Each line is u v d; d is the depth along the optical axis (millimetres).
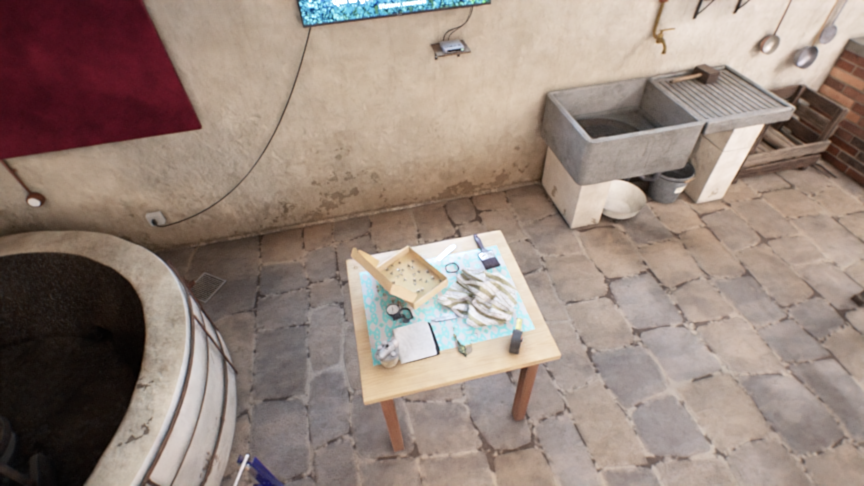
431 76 2750
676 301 2734
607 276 2893
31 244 2460
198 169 2833
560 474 2083
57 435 2178
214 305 2860
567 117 2776
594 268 2944
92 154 2612
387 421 1910
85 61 2210
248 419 2332
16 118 2321
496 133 3166
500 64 2799
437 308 1901
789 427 2187
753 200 3340
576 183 2823
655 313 2680
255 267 3076
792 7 2989
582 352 2520
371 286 2000
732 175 3196
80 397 2312
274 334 2685
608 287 2835
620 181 3379
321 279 2974
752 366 2418
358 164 3083
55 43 2129
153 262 2327
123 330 2386
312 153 2940
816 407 2251
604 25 2774
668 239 3103
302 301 2851
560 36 2758
